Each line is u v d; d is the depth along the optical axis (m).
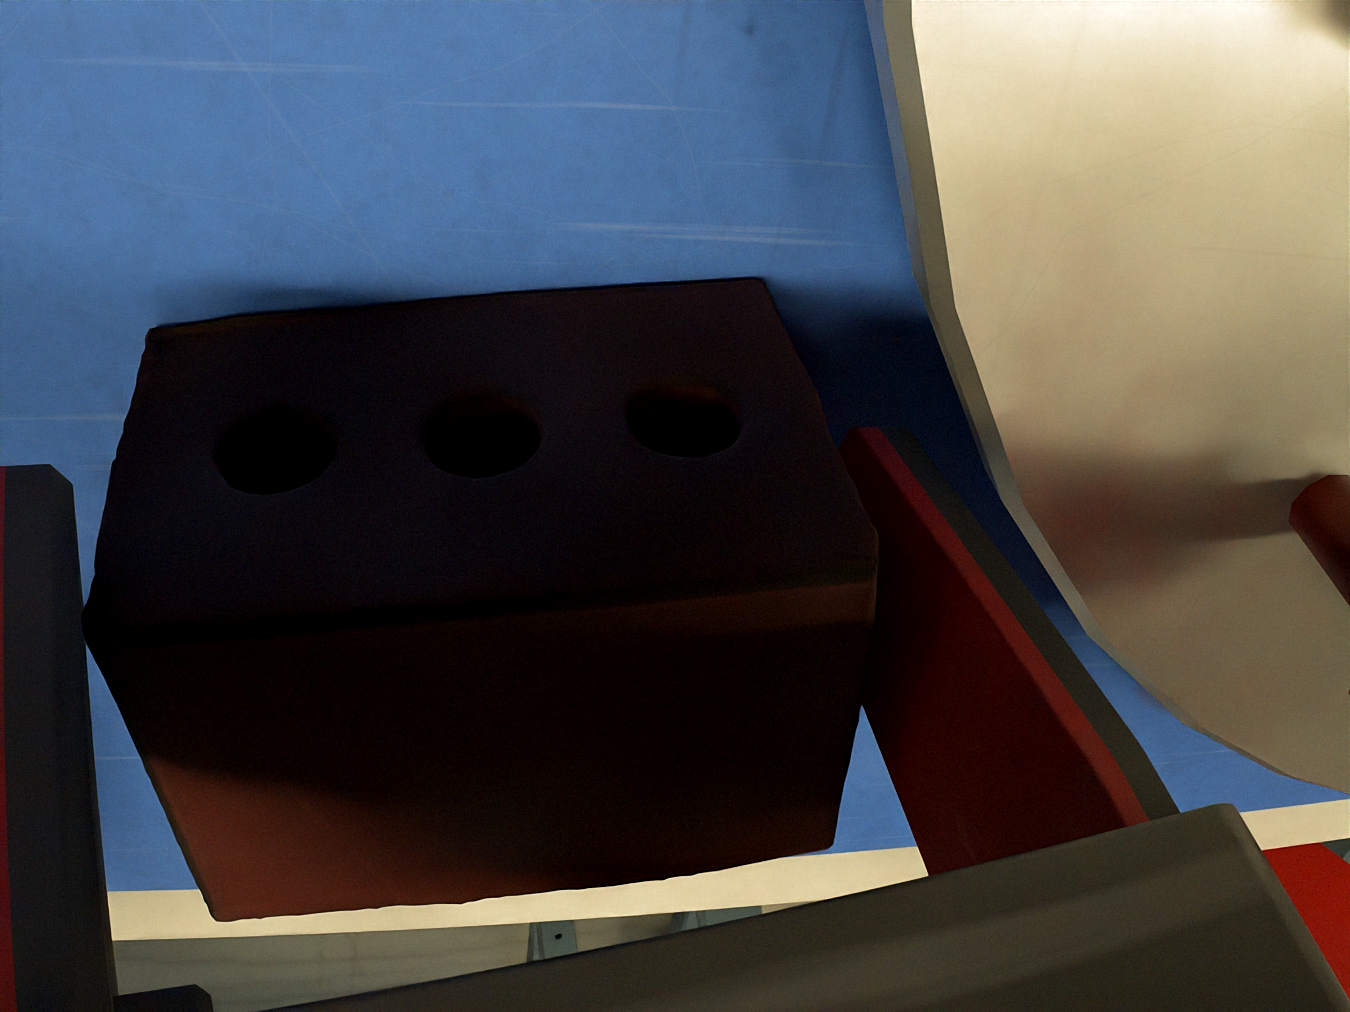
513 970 0.078
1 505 0.109
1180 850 0.099
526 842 0.145
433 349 0.148
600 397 0.142
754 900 0.262
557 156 0.147
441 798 0.136
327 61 0.134
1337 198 0.129
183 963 1.790
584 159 0.147
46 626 0.100
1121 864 0.096
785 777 0.144
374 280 0.153
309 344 0.148
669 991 0.079
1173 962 0.091
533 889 0.151
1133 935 0.092
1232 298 0.136
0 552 0.105
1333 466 0.156
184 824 0.133
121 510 0.126
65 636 0.101
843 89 0.147
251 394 0.141
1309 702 0.191
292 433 0.141
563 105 0.143
